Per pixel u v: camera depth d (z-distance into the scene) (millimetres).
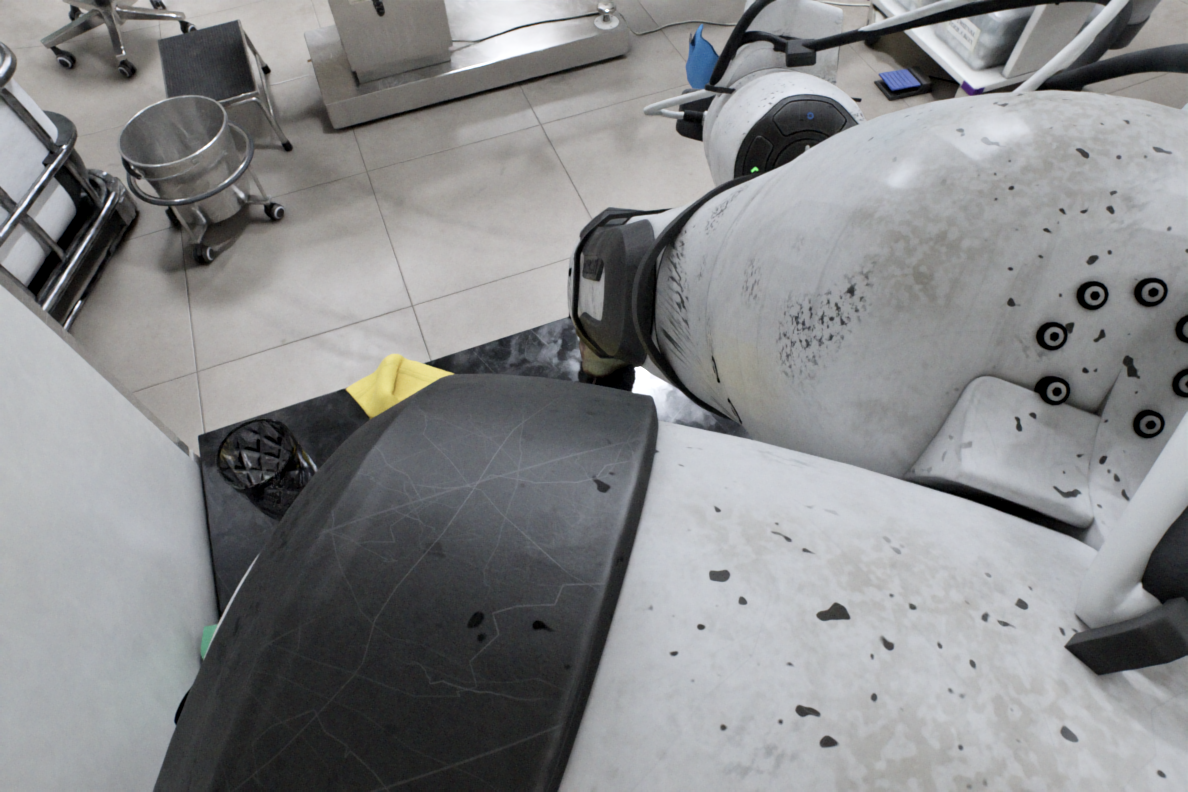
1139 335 107
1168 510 77
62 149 1969
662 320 268
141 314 2080
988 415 111
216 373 1965
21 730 454
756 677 68
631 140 2414
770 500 86
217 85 2266
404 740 63
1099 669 73
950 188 117
